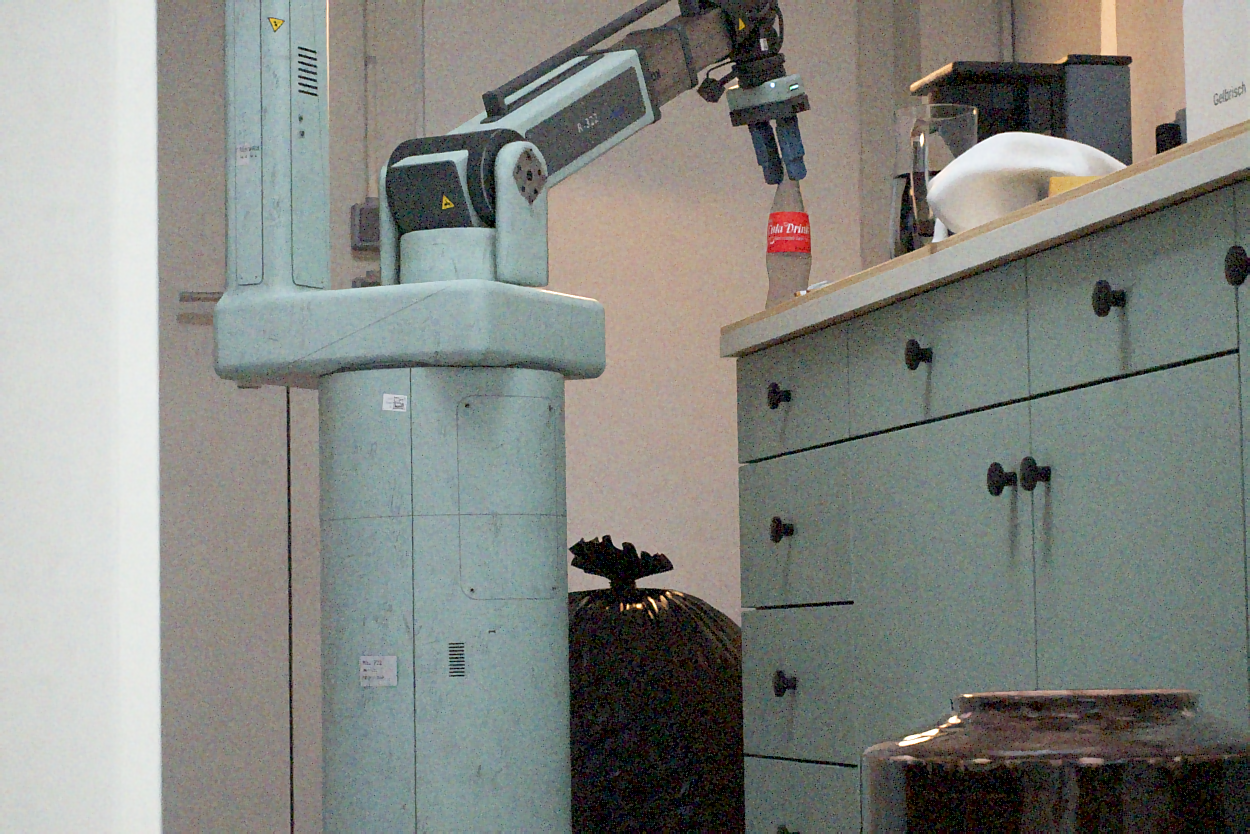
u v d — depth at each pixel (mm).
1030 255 3203
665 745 4390
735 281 5377
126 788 868
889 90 5486
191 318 5195
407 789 3396
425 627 3405
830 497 3844
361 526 3439
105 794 822
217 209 5218
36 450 825
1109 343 2980
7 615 820
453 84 5297
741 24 4078
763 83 4143
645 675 4413
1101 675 2999
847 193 5433
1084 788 2326
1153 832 2325
